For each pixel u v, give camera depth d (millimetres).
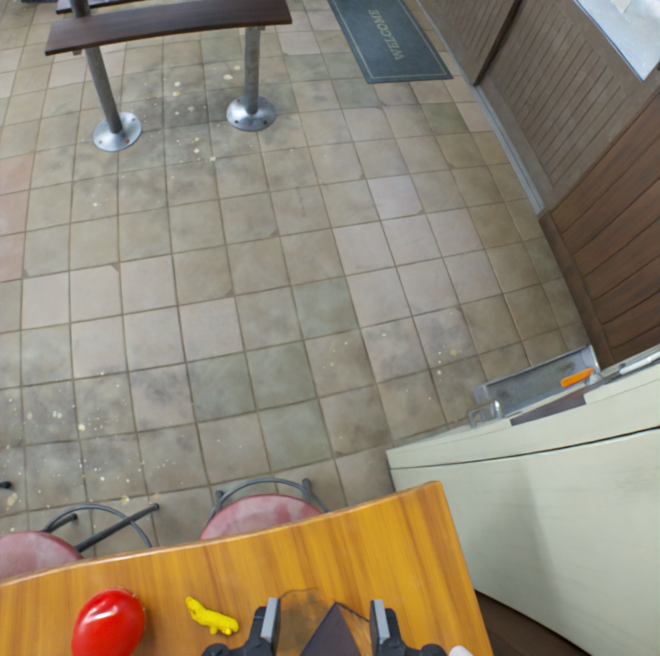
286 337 1493
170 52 2044
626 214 1438
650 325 1377
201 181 1722
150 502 1156
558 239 1811
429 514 485
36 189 1567
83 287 1431
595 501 437
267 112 1936
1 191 1530
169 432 1271
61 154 1663
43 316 1350
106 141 1721
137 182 1668
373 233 1747
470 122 2151
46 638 349
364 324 1564
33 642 346
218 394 1361
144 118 1822
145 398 1306
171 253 1560
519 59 1952
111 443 1213
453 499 838
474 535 757
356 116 2027
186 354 1402
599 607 429
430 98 2181
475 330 1626
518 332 1654
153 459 1220
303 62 2149
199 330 1448
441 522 481
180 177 1713
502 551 656
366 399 1440
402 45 2349
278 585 417
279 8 1362
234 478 1244
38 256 1444
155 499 1162
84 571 382
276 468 1284
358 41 2298
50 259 1449
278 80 2057
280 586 417
